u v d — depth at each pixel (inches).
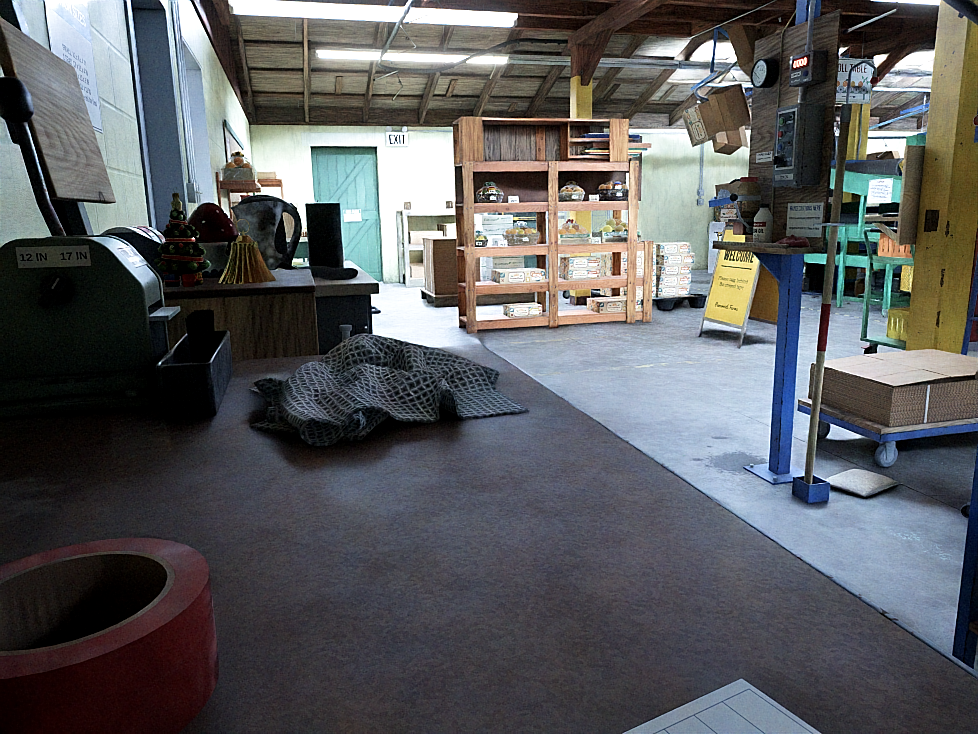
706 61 410.23
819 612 14.27
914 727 11.08
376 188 444.03
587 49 303.89
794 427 138.61
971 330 144.75
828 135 96.68
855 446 126.95
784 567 16.08
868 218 150.56
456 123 252.01
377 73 387.11
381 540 17.83
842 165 95.43
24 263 30.06
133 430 27.61
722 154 490.79
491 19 249.10
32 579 12.66
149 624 10.87
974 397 116.66
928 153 139.67
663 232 490.29
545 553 16.97
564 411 29.01
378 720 11.48
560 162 252.82
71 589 13.11
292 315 47.02
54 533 18.62
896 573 82.92
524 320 260.33
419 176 440.88
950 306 140.41
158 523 19.10
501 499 20.23
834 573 83.20
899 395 112.64
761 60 105.98
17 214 57.02
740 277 221.75
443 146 441.24
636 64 382.21
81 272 30.69
